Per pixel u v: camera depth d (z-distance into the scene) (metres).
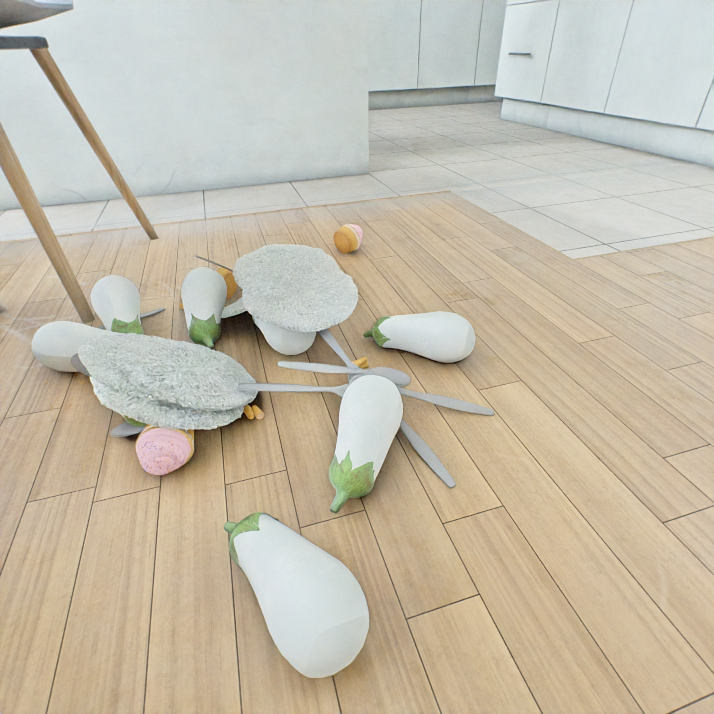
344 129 1.547
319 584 0.326
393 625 0.374
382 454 0.478
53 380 0.664
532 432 0.552
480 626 0.371
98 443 0.555
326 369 0.596
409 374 0.654
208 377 0.577
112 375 0.504
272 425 0.574
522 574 0.406
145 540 0.444
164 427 0.482
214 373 0.597
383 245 1.071
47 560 0.429
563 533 0.439
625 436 0.543
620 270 0.924
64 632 0.376
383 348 0.711
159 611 0.388
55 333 0.636
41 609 0.392
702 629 0.365
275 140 1.504
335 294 0.682
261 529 0.390
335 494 0.484
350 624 0.315
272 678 0.345
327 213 1.283
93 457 0.537
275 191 1.490
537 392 0.614
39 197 1.398
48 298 0.886
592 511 0.458
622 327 0.744
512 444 0.537
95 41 1.235
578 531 0.440
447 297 0.847
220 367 0.617
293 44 1.370
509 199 1.350
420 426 0.566
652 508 0.459
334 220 1.231
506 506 0.466
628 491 0.477
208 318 0.708
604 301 0.819
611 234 1.092
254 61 1.365
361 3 1.363
